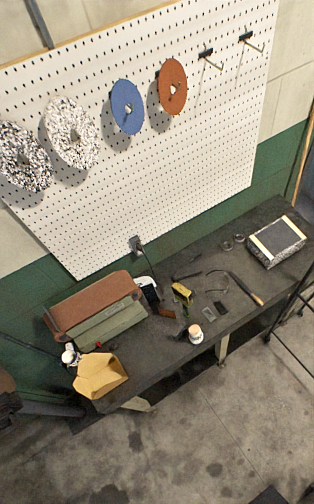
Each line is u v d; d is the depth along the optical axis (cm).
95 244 99.9
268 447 193.6
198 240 137.8
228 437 195.6
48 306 114.1
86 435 195.8
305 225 140.8
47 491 184.7
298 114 109.5
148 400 183.5
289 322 223.0
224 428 197.5
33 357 137.1
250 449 193.1
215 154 98.9
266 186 136.2
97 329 115.4
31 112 59.8
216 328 123.2
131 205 95.3
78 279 109.1
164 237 122.0
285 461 190.8
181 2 59.7
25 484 186.0
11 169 61.7
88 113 66.1
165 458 191.2
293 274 131.9
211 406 202.2
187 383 207.5
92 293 104.8
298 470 189.0
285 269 132.7
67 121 60.7
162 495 184.1
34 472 188.3
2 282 91.9
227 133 94.6
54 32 53.6
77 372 116.9
